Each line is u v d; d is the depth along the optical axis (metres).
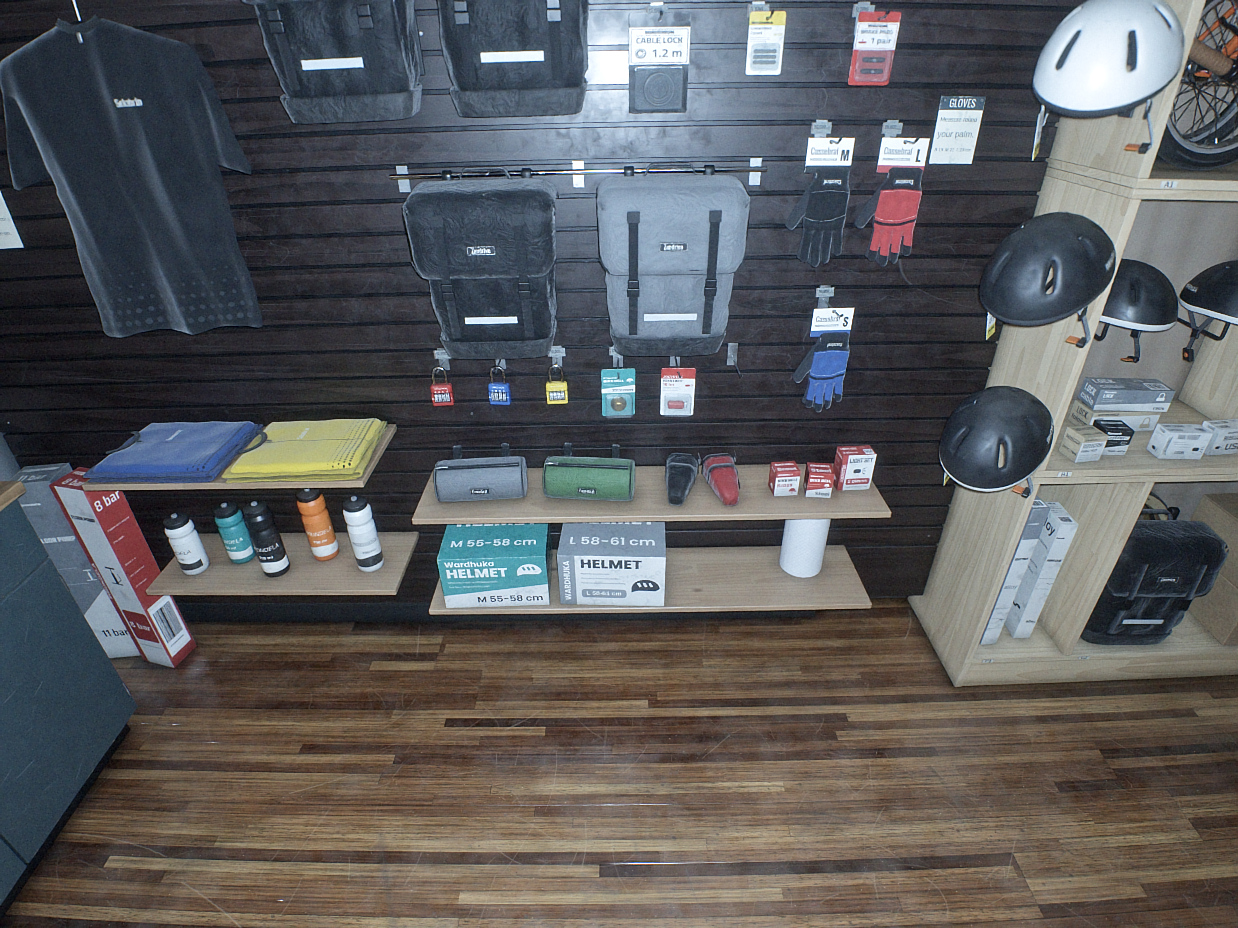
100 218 1.369
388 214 1.541
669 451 1.877
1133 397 1.672
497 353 1.569
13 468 1.912
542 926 1.426
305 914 1.447
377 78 1.251
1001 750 1.771
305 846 1.582
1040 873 1.487
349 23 1.199
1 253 1.578
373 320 1.676
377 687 2.005
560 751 1.807
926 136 1.450
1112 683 1.949
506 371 1.750
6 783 1.395
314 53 1.234
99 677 1.687
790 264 1.602
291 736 1.855
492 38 1.220
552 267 1.427
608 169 1.458
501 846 1.582
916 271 1.609
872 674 2.013
